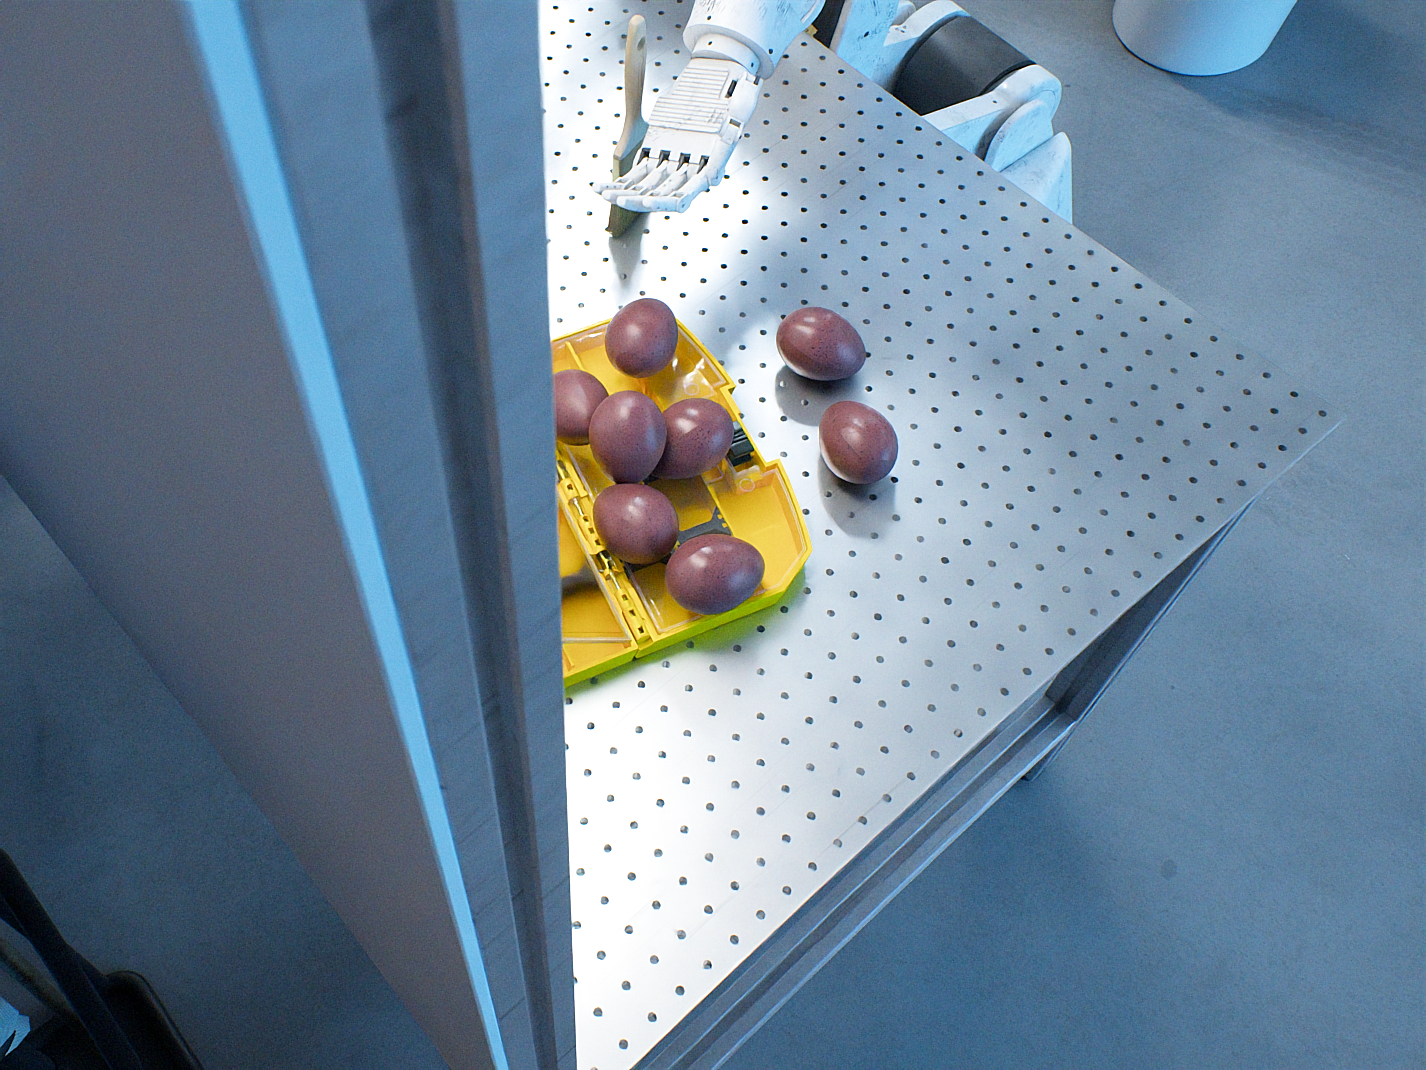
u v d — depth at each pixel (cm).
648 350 115.0
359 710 33.8
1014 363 123.6
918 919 179.0
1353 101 249.9
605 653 109.4
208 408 26.4
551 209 133.4
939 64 192.8
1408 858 183.3
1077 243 130.4
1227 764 189.3
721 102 114.7
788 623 110.9
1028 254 129.8
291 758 56.9
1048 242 130.5
